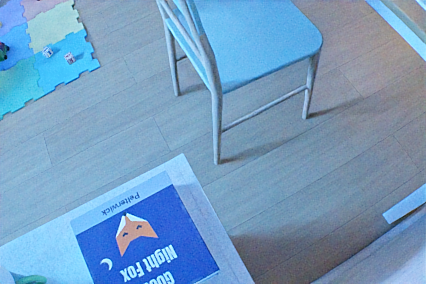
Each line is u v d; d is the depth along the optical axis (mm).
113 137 1419
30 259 485
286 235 1180
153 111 1456
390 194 1202
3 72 1649
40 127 1479
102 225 440
